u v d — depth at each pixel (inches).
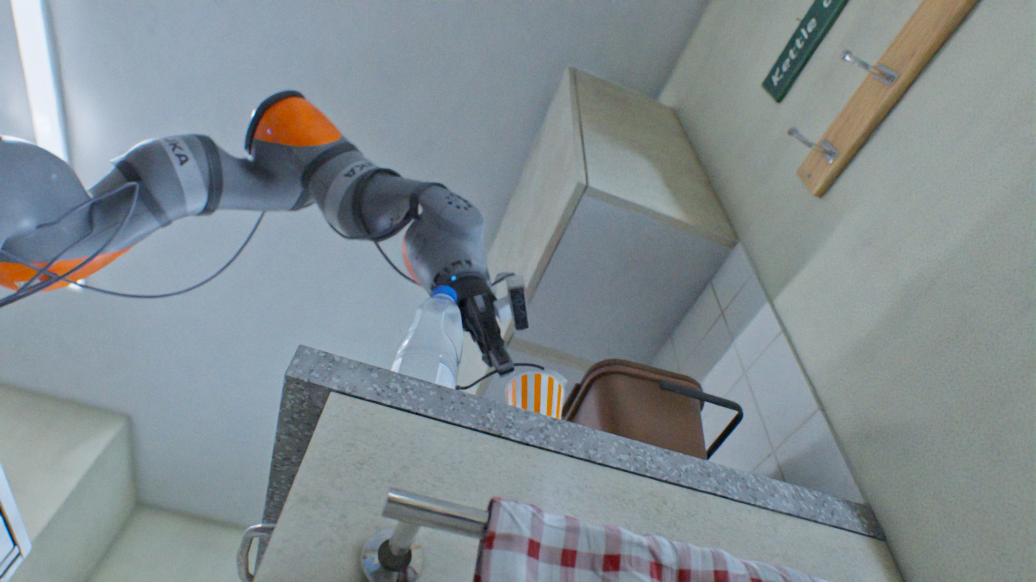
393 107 72.17
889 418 24.64
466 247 34.82
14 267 31.61
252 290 91.71
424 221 35.34
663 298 44.33
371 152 76.09
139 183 34.48
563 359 48.85
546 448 20.14
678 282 43.33
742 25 52.48
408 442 18.30
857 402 26.58
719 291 41.30
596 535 14.14
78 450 104.68
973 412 21.27
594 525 14.49
